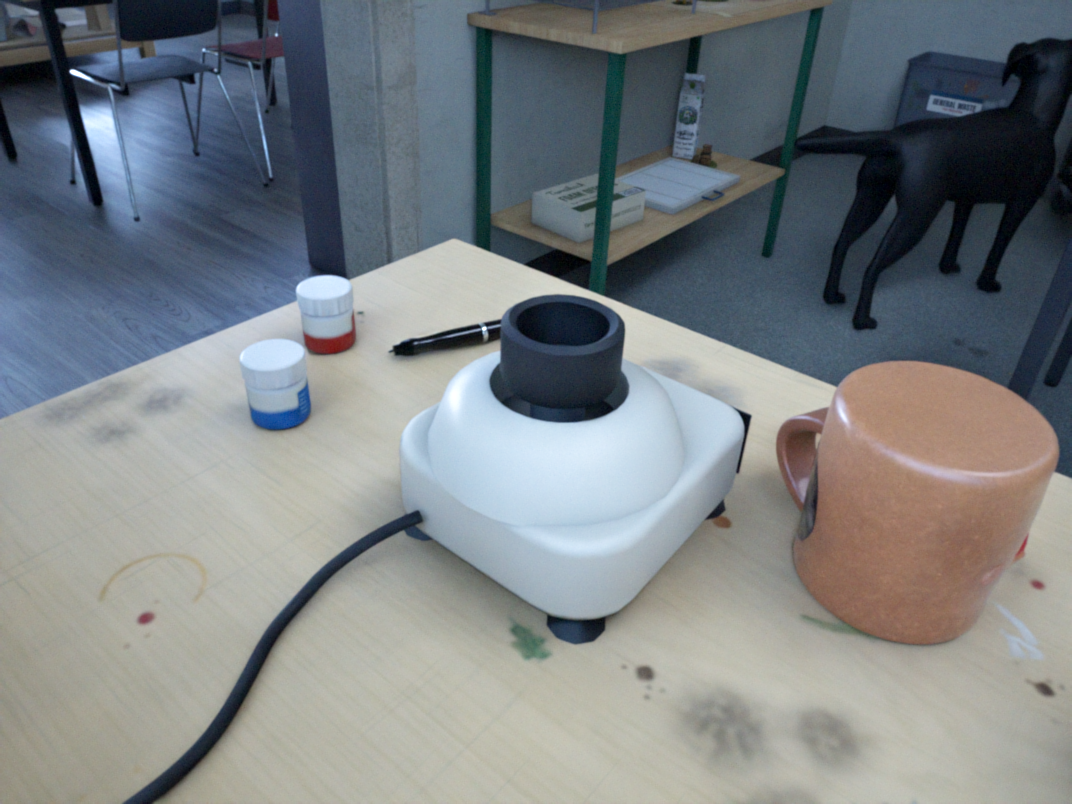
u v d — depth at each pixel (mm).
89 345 2264
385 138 1918
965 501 298
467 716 309
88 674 319
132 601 350
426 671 325
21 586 355
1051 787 291
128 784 282
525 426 326
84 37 4664
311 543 382
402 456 364
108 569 365
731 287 2689
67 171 3430
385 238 2068
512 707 312
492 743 299
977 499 297
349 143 2003
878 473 311
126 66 3091
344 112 1968
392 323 561
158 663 324
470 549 351
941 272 2839
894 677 329
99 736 297
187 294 2534
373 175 1992
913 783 291
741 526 401
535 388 327
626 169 2670
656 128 2847
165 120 4092
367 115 1918
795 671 330
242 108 4316
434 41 1950
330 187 2498
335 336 517
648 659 333
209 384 491
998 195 2462
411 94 1932
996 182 2391
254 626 341
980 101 3271
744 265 2838
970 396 337
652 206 2378
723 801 284
